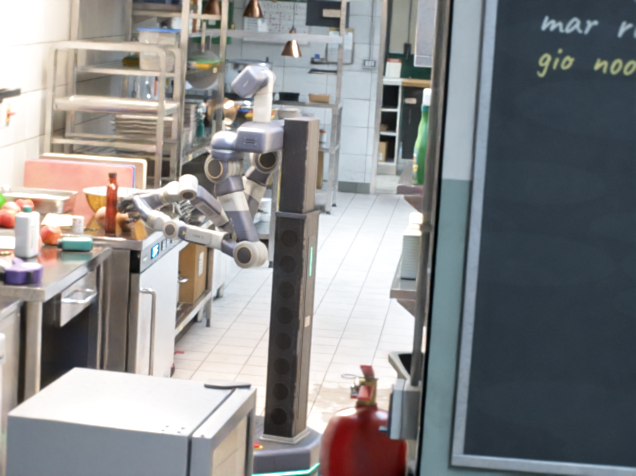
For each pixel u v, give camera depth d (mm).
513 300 2593
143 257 5764
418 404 2723
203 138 8569
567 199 2563
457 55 2563
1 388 4273
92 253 5501
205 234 5526
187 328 8733
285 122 5579
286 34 13410
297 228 5595
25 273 4868
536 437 2619
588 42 2527
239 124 11073
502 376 2612
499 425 2623
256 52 15078
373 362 8199
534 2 2527
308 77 15060
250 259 5434
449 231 2602
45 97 7180
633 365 2587
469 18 2553
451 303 2617
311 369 7964
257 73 5582
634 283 2570
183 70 7446
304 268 5623
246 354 8202
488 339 2606
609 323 2582
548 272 2582
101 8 8116
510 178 2568
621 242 2563
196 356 8087
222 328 8792
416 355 2744
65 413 3549
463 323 2602
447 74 2850
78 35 7500
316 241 5725
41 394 3697
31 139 7003
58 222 5959
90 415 3547
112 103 7057
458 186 2591
